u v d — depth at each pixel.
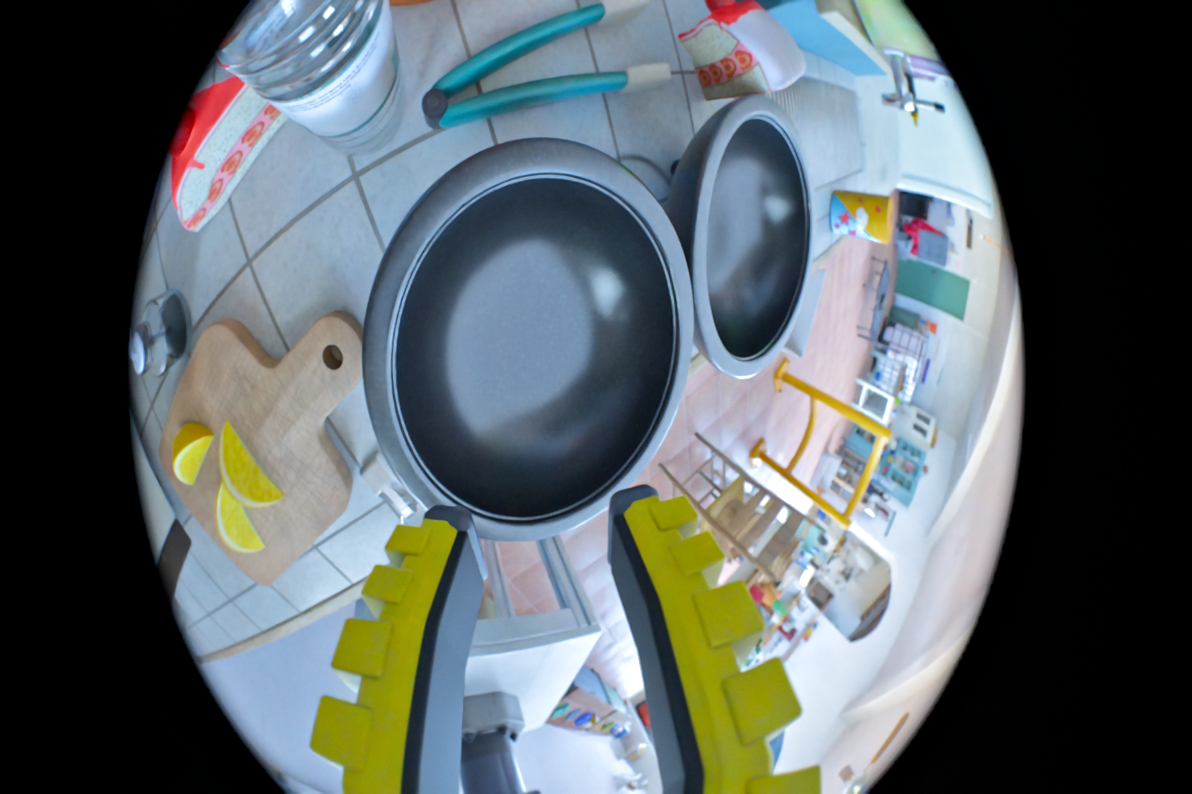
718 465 2.212
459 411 0.193
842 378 3.476
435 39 0.133
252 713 0.187
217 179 0.076
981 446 1.652
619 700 2.939
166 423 0.084
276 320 0.142
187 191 0.052
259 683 0.271
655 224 0.152
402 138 0.149
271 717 0.239
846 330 3.004
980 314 2.341
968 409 3.034
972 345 2.723
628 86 0.179
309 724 0.341
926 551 2.779
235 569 0.153
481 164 0.107
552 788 1.145
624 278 0.204
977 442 1.753
